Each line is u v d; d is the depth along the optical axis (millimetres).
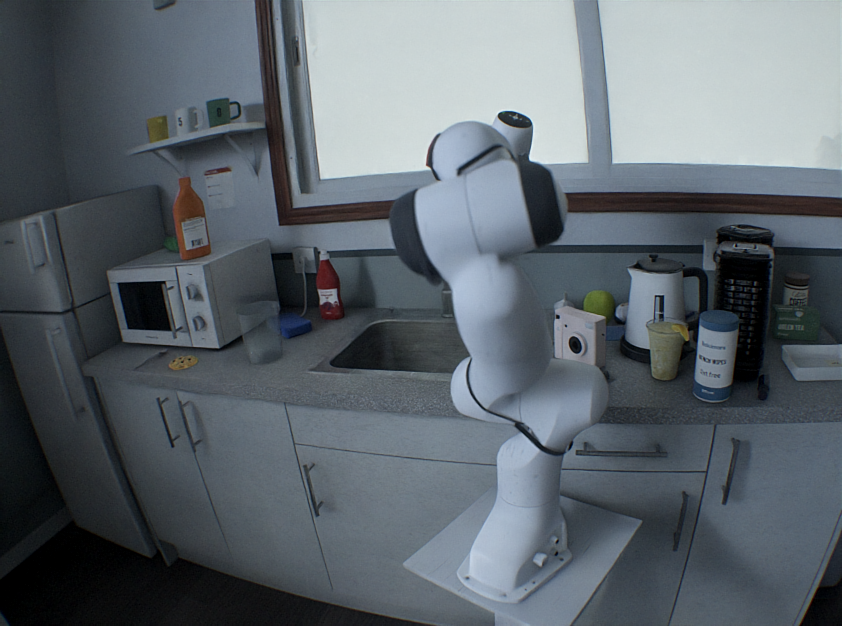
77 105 2000
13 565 1749
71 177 2137
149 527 1871
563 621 767
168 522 1745
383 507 1367
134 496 1818
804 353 1091
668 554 1154
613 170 1478
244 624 1590
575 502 1063
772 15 1173
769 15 1176
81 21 1858
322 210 1769
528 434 823
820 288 1348
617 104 1421
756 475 1023
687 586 1167
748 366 1039
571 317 1225
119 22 1800
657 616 1226
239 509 1567
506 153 699
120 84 1890
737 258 983
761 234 1147
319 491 1421
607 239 1532
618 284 1563
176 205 1517
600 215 1517
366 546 1440
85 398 1628
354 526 1426
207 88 1774
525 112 1545
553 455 829
